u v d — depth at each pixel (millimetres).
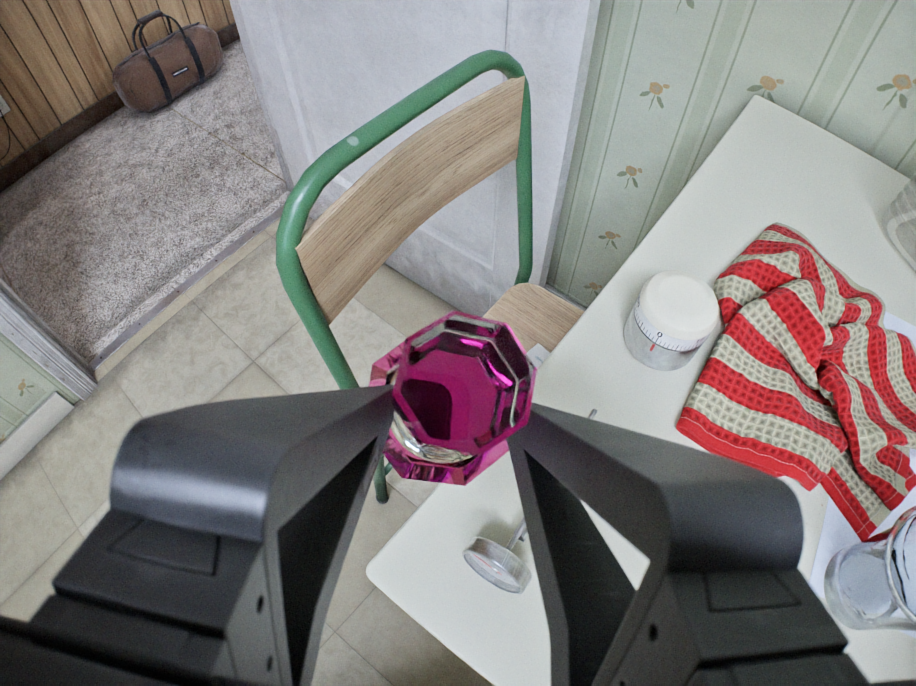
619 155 878
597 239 1061
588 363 404
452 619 304
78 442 1138
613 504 68
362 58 888
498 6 651
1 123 1572
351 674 886
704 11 606
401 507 1072
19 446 1082
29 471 1088
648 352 385
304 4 871
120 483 51
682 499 55
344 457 84
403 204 542
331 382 1235
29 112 1642
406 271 1369
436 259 1228
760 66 606
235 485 51
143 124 1871
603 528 334
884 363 383
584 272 1161
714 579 52
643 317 370
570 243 1126
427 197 574
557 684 78
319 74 1001
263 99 1301
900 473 329
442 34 740
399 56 829
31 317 1012
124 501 51
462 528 336
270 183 1630
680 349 367
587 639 77
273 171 1663
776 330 382
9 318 922
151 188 1645
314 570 82
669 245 471
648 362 393
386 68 870
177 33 1824
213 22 2085
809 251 425
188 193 1620
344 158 417
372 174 468
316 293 475
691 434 365
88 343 1300
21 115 1621
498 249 1042
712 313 356
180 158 1728
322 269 466
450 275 1239
